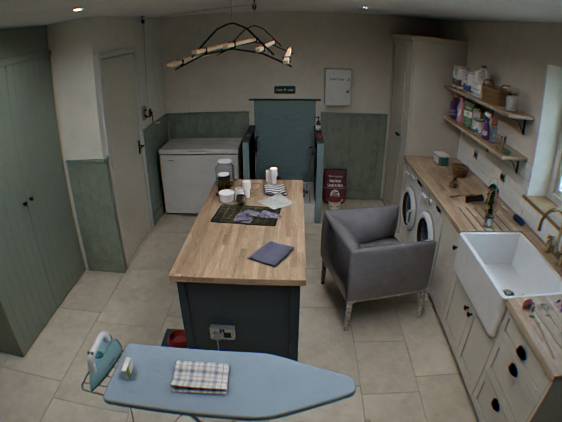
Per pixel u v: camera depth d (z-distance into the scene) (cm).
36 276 294.7
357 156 519.3
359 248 284.9
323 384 154.3
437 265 317.9
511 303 189.1
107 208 356.1
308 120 503.6
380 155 516.8
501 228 266.3
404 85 416.5
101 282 368.3
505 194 306.5
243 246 249.8
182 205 494.2
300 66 476.6
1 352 268.1
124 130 380.6
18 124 263.9
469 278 243.3
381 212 342.9
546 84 236.2
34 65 274.8
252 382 155.8
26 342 272.1
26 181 280.6
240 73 483.9
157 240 444.8
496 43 304.1
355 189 538.5
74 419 221.9
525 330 170.1
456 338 264.0
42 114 296.6
